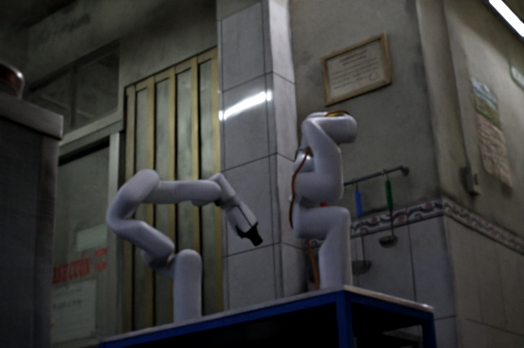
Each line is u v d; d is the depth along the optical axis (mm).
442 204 3232
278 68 3807
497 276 3507
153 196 2978
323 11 3899
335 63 3758
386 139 3482
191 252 2871
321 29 3876
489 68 4157
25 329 1093
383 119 3519
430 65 3517
